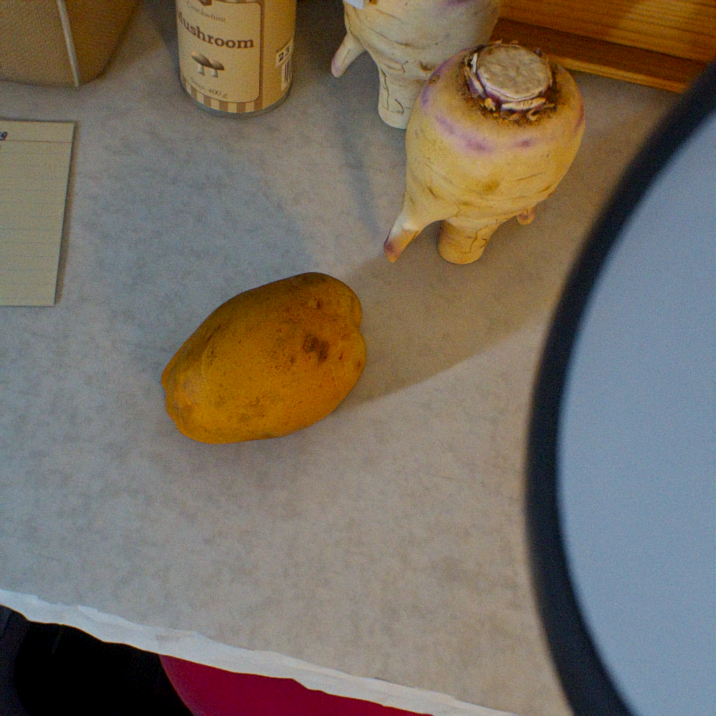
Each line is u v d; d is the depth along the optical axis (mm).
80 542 554
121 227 658
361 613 548
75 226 655
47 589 540
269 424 550
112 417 592
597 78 761
